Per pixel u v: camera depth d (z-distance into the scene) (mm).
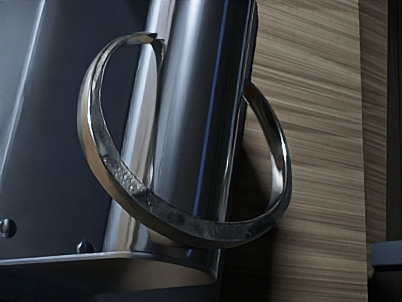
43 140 266
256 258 318
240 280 311
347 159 363
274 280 322
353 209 359
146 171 199
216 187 203
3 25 267
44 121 268
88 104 185
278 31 352
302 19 364
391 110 1607
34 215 258
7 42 267
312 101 357
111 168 180
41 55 272
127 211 183
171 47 211
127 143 208
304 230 338
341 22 380
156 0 223
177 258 191
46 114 269
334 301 340
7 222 251
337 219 351
